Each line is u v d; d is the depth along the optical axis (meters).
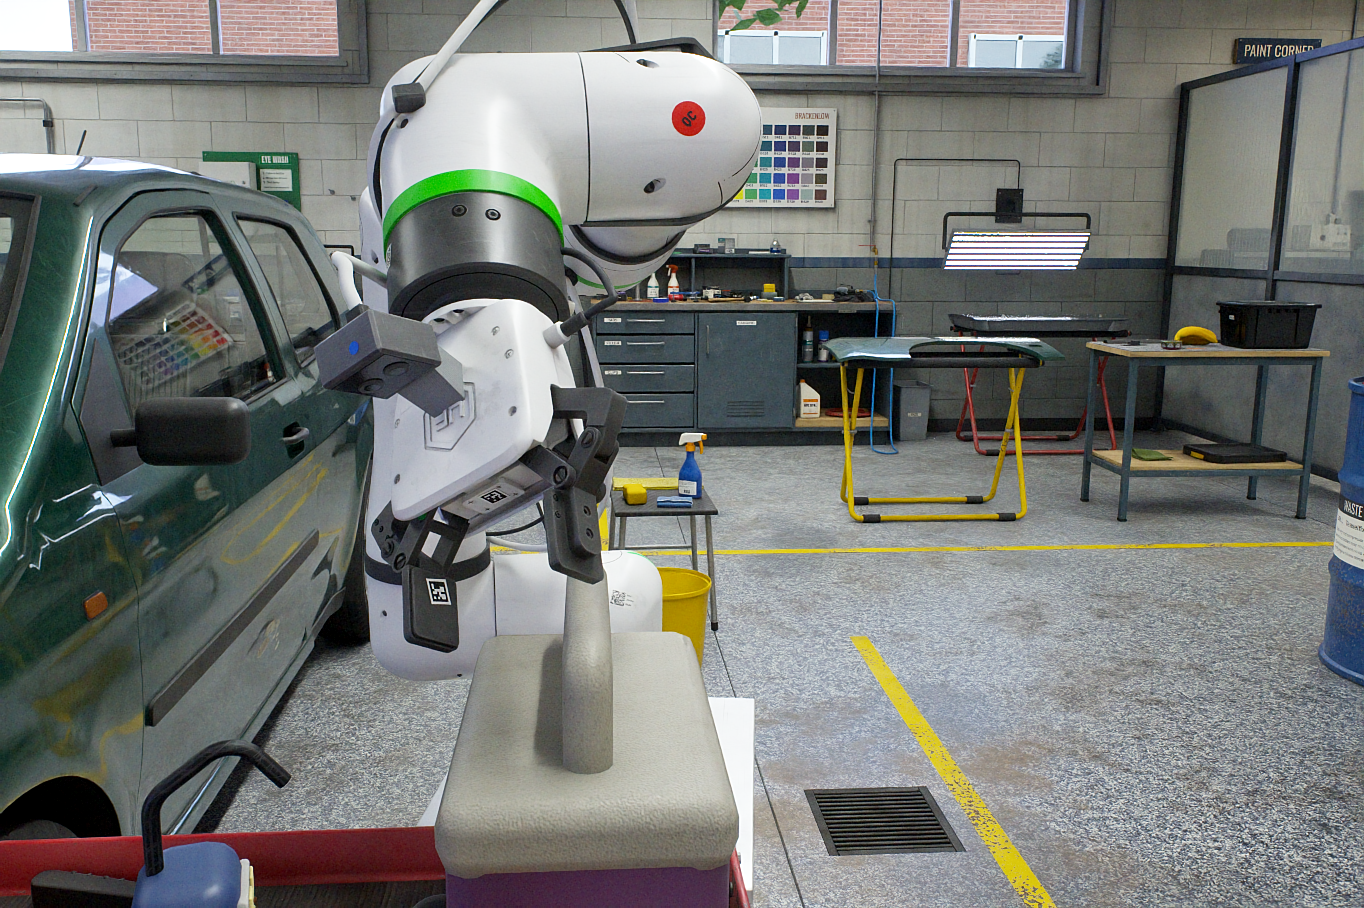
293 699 3.272
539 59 0.687
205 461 1.760
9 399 1.614
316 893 0.792
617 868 0.508
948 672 3.502
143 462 1.884
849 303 7.078
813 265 7.578
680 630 3.402
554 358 0.593
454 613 0.591
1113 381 7.872
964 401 7.821
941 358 5.259
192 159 7.177
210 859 0.406
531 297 0.628
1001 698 3.307
